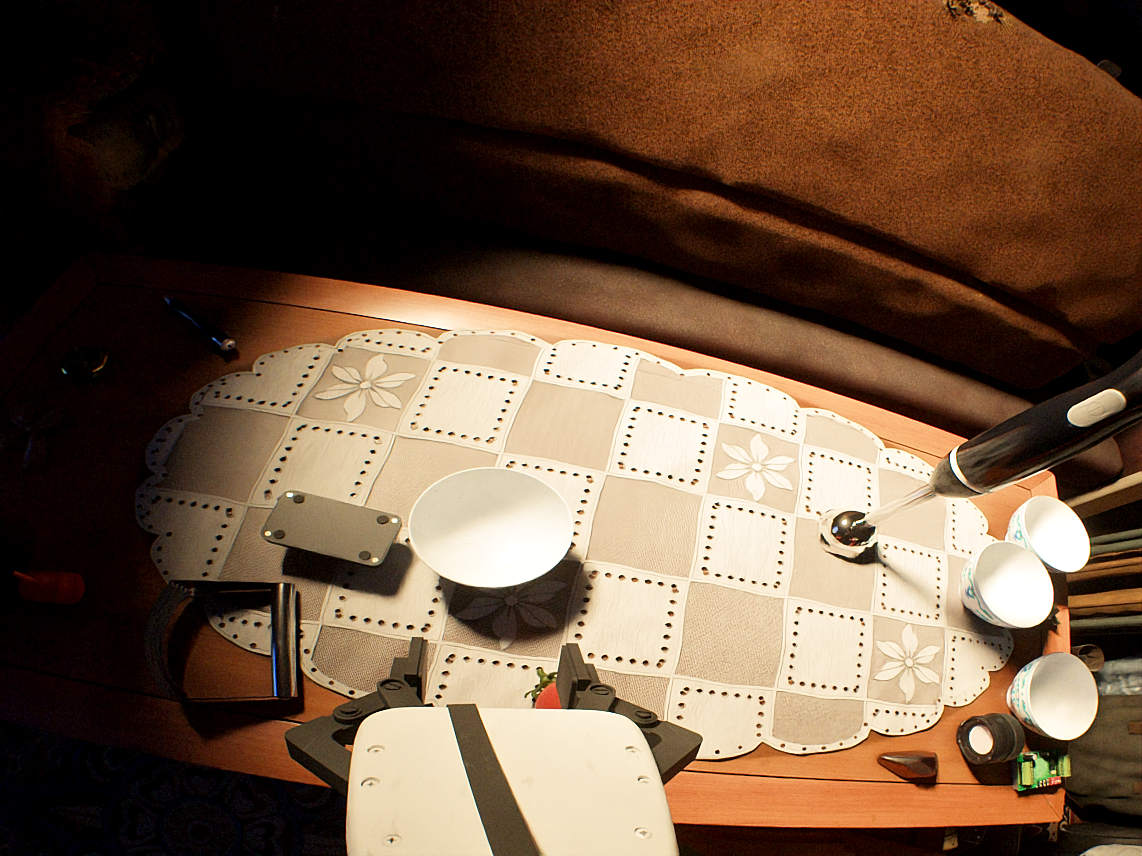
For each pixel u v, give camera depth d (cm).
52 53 28.8
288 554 42.9
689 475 57.1
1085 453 106.7
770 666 54.7
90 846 63.8
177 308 42.2
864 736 56.3
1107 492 118.3
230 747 38.0
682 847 70.0
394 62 40.1
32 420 35.9
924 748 58.7
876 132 49.6
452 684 45.0
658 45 40.2
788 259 72.1
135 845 66.7
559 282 74.0
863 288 76.7
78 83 29.0
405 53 39.2
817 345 86.7
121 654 36.4
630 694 49.8
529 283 72.4
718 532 56.5
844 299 80.4
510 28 37.6
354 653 43.3
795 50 40.4
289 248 61.4
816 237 67.1
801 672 55.8
